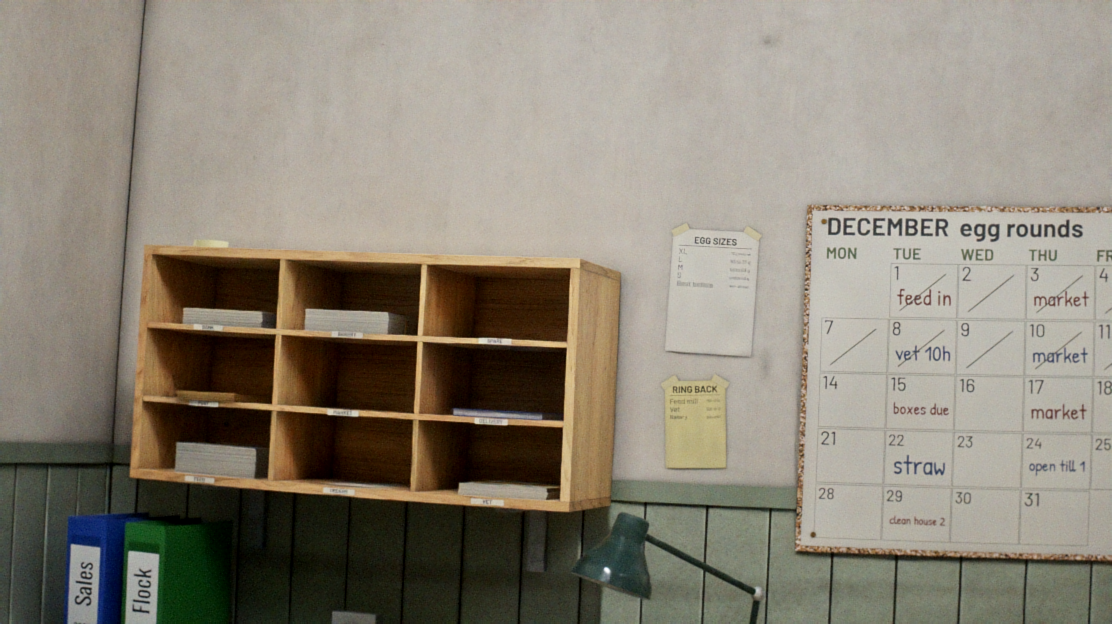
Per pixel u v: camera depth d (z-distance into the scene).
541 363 3.231
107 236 3.426
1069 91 3.098
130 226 3.496
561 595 3.158
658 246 3.230
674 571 3.117
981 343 3.048
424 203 3.353
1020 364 3.025
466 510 3.228
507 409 3.231
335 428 3.305
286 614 3.276
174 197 3.483
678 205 3.235
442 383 3.109
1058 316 3.024
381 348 3.310
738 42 3.261
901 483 3.039
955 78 3.152
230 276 3.410
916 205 3.130
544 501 2.915
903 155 3.151
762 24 3.256
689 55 3.279
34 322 3.168
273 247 3.413
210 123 3.492
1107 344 2.994
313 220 3.402
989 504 2.995
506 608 3.177
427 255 3.039
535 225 3.293
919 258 3.101
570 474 2.913
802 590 3.057
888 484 3.044
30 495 3.134
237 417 3.356
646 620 3.113
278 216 3.421
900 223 3.120
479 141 3.348
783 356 3.140
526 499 2.924
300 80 3.460
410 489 2.978
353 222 3.381
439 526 3.235
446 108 3.376
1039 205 3.077
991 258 3.070
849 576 3.041
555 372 3.222
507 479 3.208
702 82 3.264
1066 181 3.072
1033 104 3.110
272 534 3.310
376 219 3.371
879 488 3.046
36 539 3.146
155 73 3.541
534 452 3.205
